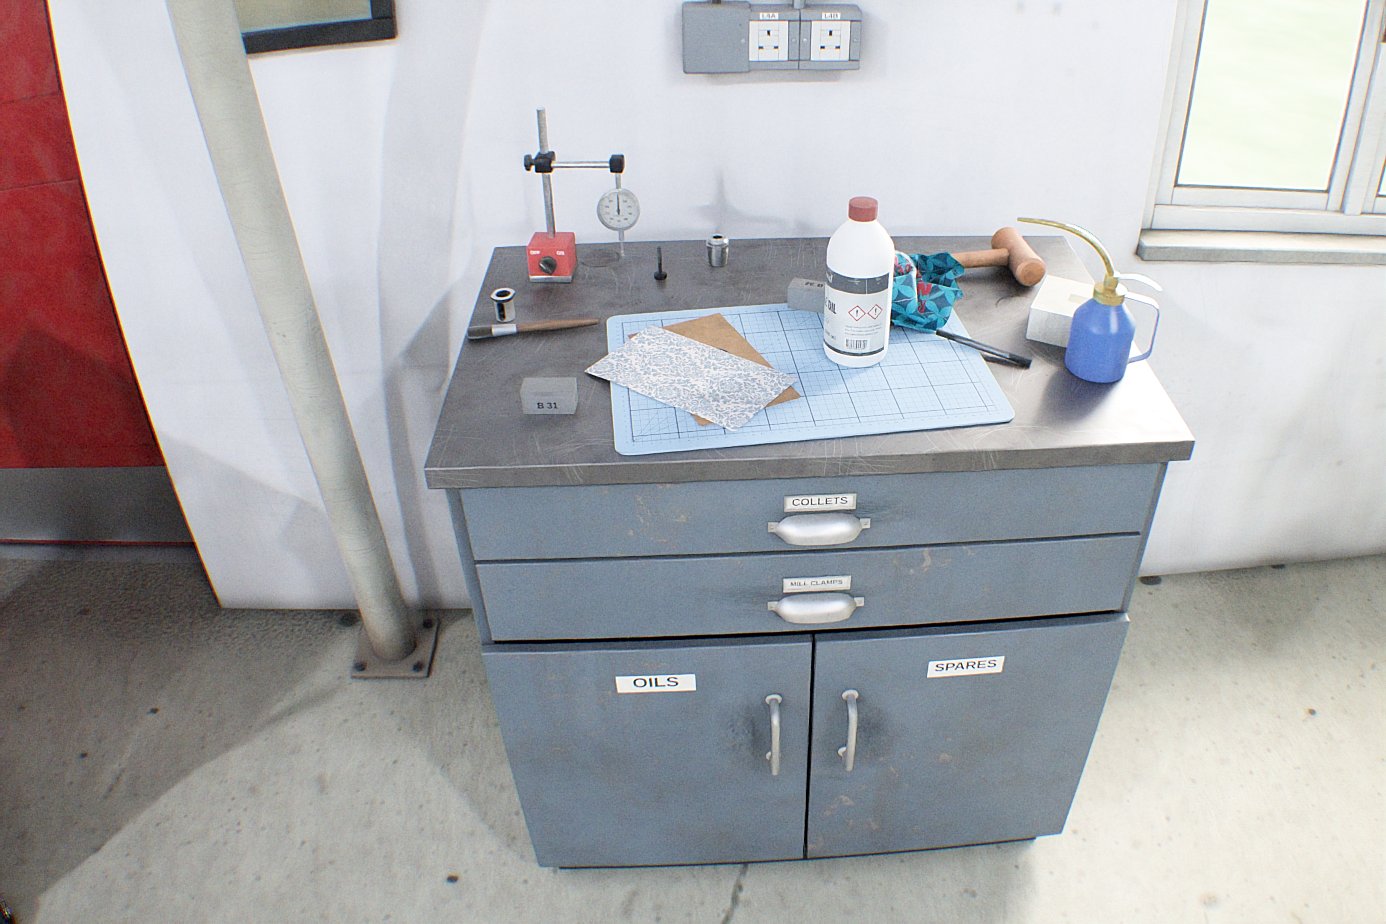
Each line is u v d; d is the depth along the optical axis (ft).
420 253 5.657
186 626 6.768
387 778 5.918
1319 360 6.664
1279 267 6.237
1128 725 6.456
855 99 5.435
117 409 6.665
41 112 5.430
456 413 3.991
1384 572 7.613
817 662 4.495
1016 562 4.283
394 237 5.586
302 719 6.218
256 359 5.897
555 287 4.820
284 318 4.985
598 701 4.513
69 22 4.610
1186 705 6.584
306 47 4.874
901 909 5.395
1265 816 5.841
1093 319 4.181
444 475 3.735
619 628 4.276
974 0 5.190
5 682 6.089
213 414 6.070
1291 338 6.542
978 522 4.141
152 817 5.436
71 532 7.223
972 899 5.447
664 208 5.671
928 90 5.442
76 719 5.945
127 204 5.246
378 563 6.207
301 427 5.488
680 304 4.714
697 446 3.849
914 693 4.671
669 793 4.924
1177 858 5.631
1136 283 6.210
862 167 5.651
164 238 5.395
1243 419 6.871
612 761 4.753
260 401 6.058
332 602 7.001
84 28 4.647
